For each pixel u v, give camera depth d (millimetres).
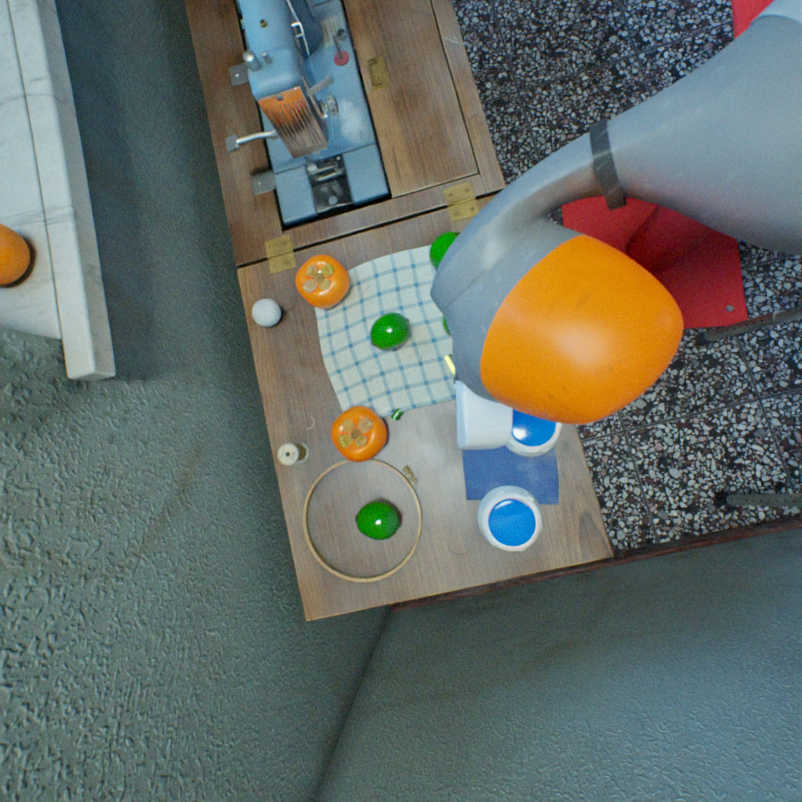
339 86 722
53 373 400
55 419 390
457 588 615
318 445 662
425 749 689
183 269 659
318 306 650
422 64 716
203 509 561
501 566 612
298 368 679
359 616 1022
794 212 205
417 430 648
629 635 866
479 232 280
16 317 423
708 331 1293
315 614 633
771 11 208
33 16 461
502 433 469
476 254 283
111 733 372
